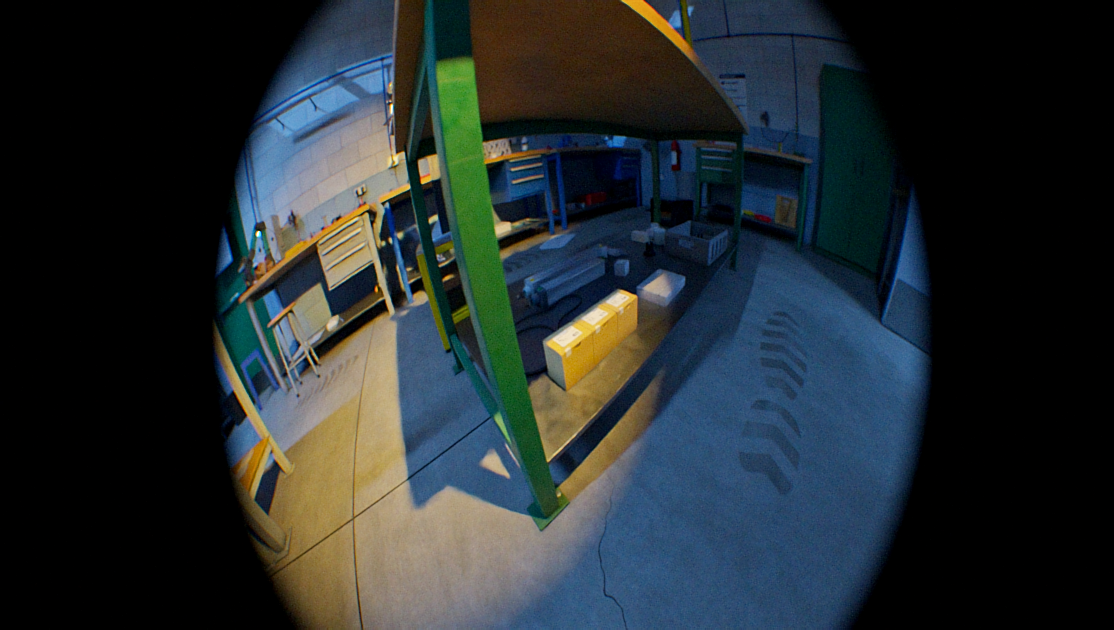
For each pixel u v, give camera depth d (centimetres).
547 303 98.5
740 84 193.5
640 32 30.7
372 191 177.5
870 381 47.6
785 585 24.9
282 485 43.9
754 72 169.9
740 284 132.3
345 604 25.4
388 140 171.9
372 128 153.2
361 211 133.4
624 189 384.7
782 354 78.4
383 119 158.6
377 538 43.5
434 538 47.3
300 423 77.3
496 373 32.2
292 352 136.1
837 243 145.0
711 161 231.9
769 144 200.2
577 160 363.6
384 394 95.4
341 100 113.6
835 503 29.9
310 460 59.3
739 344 89.6
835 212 136.7
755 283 131.3
